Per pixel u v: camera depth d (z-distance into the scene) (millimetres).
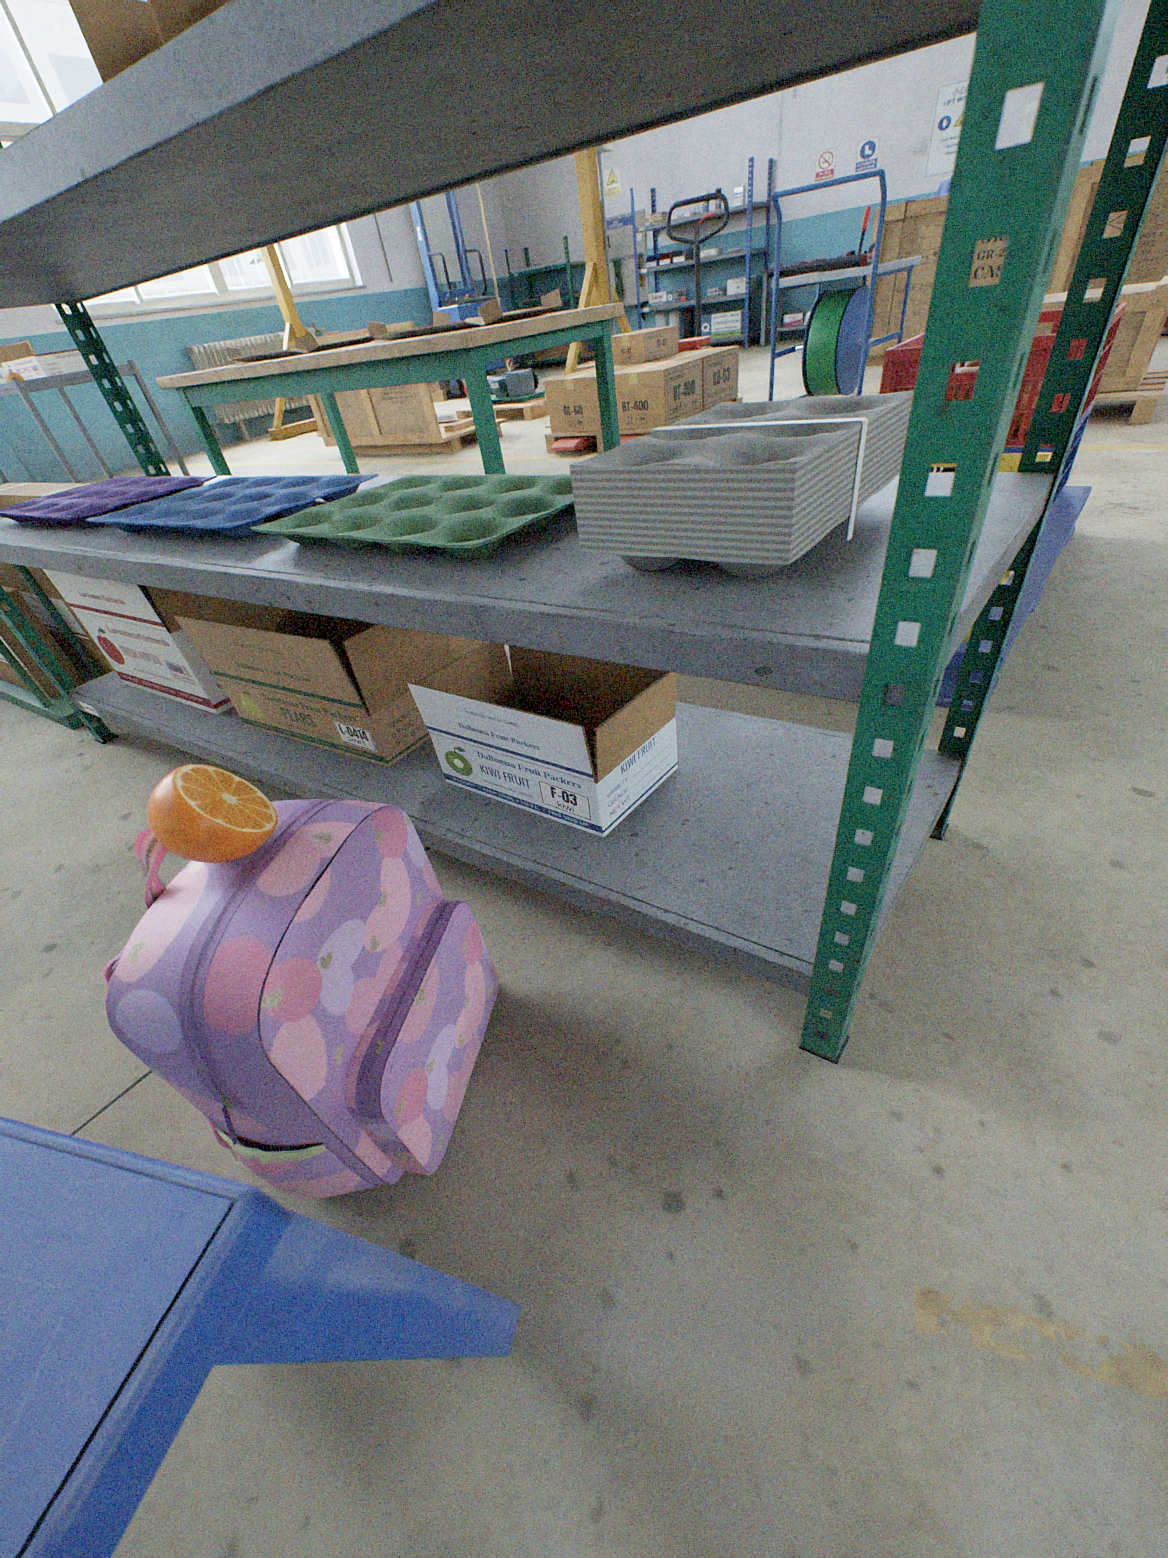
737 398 4230
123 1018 539
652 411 3721
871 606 505
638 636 546
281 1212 356
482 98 535
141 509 1154
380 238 7829
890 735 475
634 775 943
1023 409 1462
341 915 602
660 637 534
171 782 547
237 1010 511
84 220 720
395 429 4772
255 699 1263
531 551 735
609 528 592
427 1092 686
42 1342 295
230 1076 536
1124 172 566
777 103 6929
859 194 7023
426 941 725
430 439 4629
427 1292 484
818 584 553
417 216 6706
